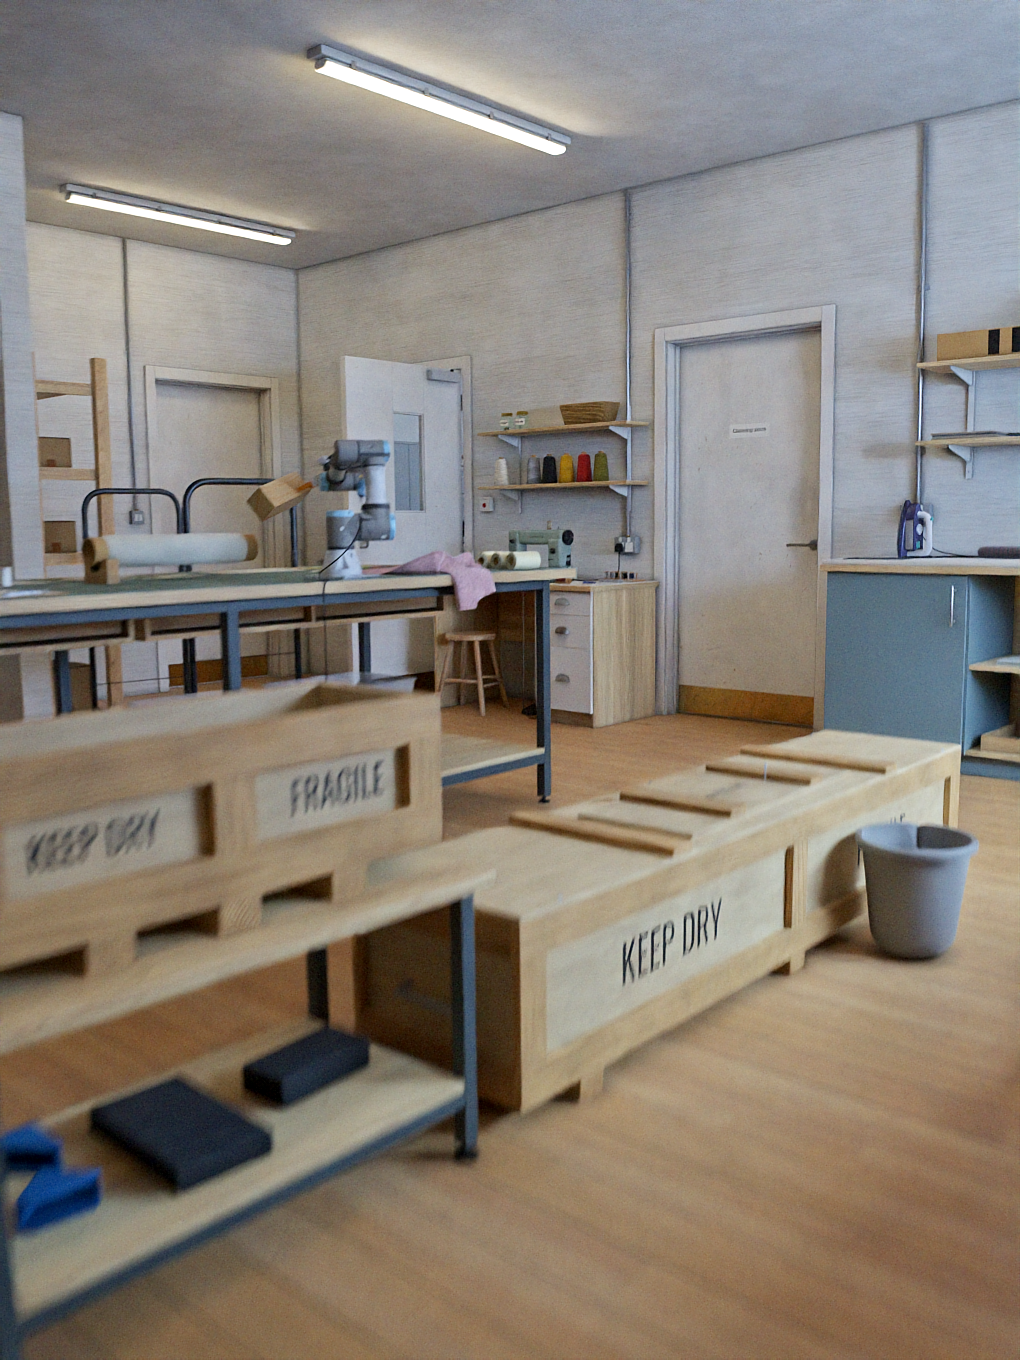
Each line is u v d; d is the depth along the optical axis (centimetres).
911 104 506.0
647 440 646.2
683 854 234.7
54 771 140.3
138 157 568.4
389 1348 149.5
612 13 414.4
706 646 646.4
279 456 828.5
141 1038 243.8
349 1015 255.2
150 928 164.2
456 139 551.5
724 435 624.7
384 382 686.1
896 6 407.7
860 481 566.6
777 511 608.7
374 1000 228.9
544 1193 185.3
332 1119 180.2
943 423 536.6
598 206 650.8
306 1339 151.3
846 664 516.1
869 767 309.0
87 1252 146.1
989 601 495.6
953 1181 186.2
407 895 178.3
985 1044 235.8
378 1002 228.1
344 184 622.0
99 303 718.1
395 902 175.0
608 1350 148.7
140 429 746.7
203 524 799.1
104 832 148.1
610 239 647.9
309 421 835.3
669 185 619.1
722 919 252.3
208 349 779.5
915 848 297.0
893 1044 236.9
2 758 162.5
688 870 236.5
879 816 310.0
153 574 421.4
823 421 574.3
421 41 437.3
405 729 183.8
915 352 541.6
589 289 661.1
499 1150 198.6
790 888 272.0
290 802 170.3
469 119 502.7
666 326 630.1
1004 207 507.6
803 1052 234.2
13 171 506.3
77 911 143.9
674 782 295.1
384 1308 157.5
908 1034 241.4
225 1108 175.7
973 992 262.5
